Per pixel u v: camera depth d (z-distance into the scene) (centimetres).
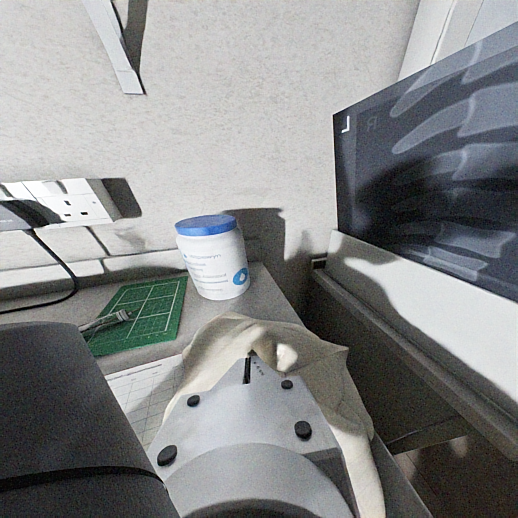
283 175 35.1
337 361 17.2
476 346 20.5
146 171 29.4
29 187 23.8
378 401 36.9
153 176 30.1
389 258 28.7
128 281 38.7
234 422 7.0
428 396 25.6
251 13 22.5
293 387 8.8
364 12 24.8
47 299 34.2
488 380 20.2
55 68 21.3
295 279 54.2
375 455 13.2
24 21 19.1
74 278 31.3
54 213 26.1
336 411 14.0
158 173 30.0
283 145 32.0
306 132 31.7
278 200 37.9
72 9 19.4
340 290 41.8
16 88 21.5
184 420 7.4
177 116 26.4
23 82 21.4
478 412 20.1
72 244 33.3
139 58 22.4
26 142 24.3
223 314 26.3
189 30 22.1
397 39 27.3
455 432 23.3
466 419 21.5
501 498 50.8
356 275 37.2
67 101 23.0
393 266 28.3
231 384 11.5
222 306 29.5
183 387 16.9
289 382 9.0
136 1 20.0
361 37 26.2
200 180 32.1
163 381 18.5
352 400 15.2
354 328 38.8
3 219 22.9
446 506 50.1
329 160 35.6
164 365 20.1
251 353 16.5
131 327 26.0
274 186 36.0
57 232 31.5
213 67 24.4
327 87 28.7
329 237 47.5
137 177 29.6
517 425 18.7
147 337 24.1
